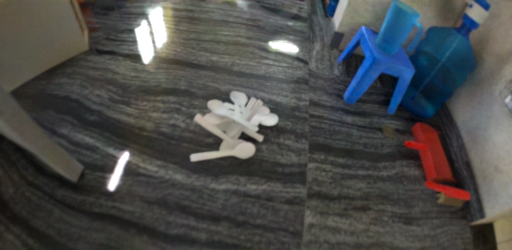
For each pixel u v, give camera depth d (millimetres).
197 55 869
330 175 622
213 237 478
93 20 993
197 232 479
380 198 592
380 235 521
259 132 681
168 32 955
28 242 335
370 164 662
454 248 492
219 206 527
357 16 890
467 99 685
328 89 848
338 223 536
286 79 847
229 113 644
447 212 575
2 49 482
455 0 674
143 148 588
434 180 641
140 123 637
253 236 493
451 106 784
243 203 541
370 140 722
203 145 626
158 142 608
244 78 818
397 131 769
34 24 550
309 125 724
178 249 446
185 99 720
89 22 979
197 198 531
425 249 495
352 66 978
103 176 513
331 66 948
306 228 520
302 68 905
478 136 603
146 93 713
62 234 387
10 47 511
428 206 586
